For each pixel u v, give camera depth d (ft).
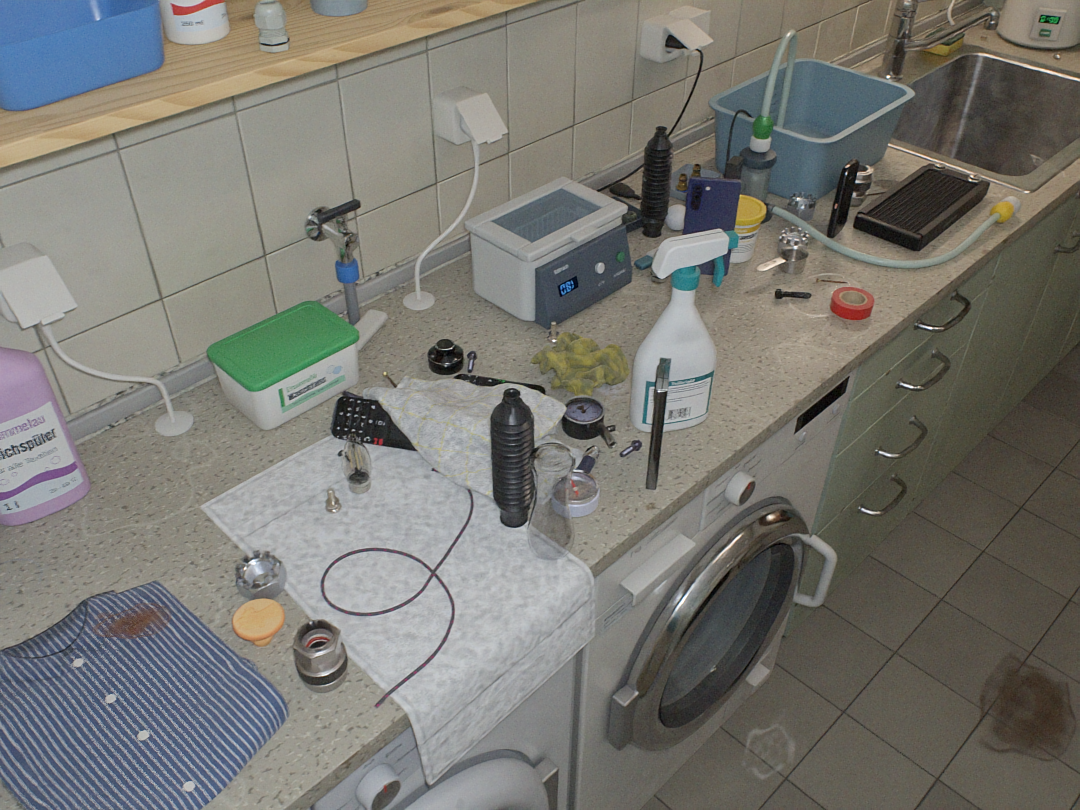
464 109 4.525
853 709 6.373
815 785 5.963
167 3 3.089
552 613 3.413
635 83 5.636
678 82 5.933
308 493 3.791
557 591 3.425
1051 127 7.413
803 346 4.578
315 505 3.739
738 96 5.916
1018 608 7.019
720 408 4.224
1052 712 6.361
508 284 4.608
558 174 5.523
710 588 4.425
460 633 3.276
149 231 3.875
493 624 3.299
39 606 3.377
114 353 4.018
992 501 7.854
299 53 3.121
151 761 2.867
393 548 3.573
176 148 3.793
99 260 3.781
